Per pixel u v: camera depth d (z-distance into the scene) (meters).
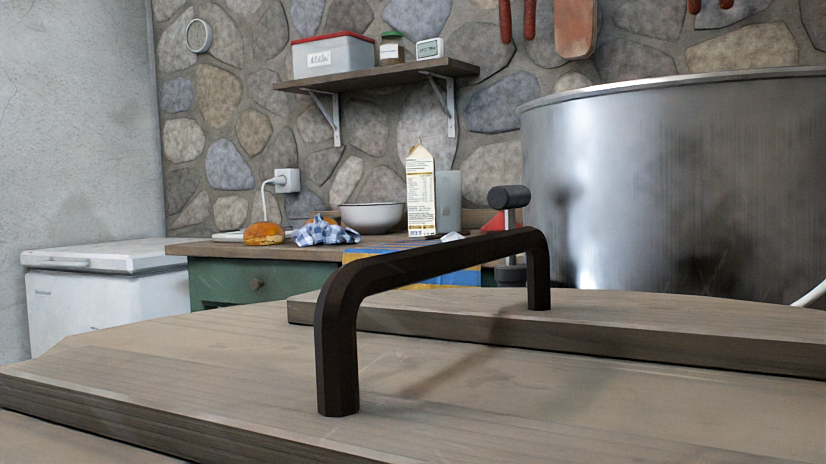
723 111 0.534
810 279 0.534
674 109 0.550
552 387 0.248
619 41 1.698
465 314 0.319
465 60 1.931
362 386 0.258
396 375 0.271
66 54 2.352
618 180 0.584
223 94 2.468
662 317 0.290
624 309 0.311
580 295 0.442
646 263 0.574
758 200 0.533
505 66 1.869
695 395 0.233
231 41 2.423
